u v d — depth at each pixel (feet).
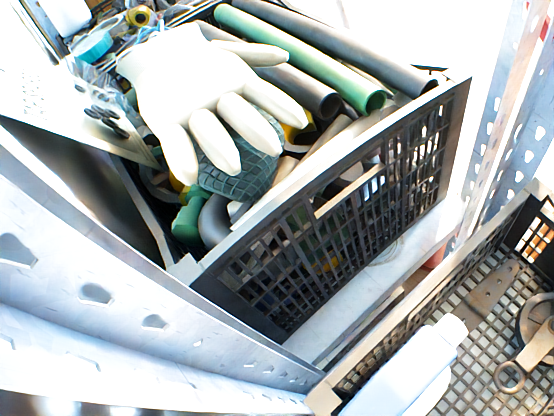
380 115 1.040
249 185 0.839
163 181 1.093
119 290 0.336
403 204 1.398
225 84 0.699
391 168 1.425
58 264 0.243
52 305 0.260
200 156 0.752
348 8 4.373
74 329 0.304
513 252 1.633
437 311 1.530
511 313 1.525
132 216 1.202
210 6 1.191
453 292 1.549
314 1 4.458
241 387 0.758
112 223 0.894
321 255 1.305
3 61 0.477
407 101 1.101
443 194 1.663
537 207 1.293
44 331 0.248
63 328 0.284
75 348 0.286
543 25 0.801
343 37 1.056
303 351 1.440
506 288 1.551
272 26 1.107
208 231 0.886
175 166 0.635
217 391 0.607
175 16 1.266
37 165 0.541
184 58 0.706
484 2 4.659
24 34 0.853
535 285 1.597
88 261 0.275
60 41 1.262
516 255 1.632
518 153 1.217
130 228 1.063
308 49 1.025
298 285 1.208
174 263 0.755
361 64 1.061
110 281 0.317
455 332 0.604
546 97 0.942
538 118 1.028
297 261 1.099
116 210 1.026
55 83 0.701
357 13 4.317
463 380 1.421
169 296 0.420
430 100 0.970
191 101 0.669
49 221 0.211
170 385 0.451
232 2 1.211
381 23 4.225
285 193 0.831
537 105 0.990
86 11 1.190
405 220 1.645
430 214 1.686
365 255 1.474
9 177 0.187
